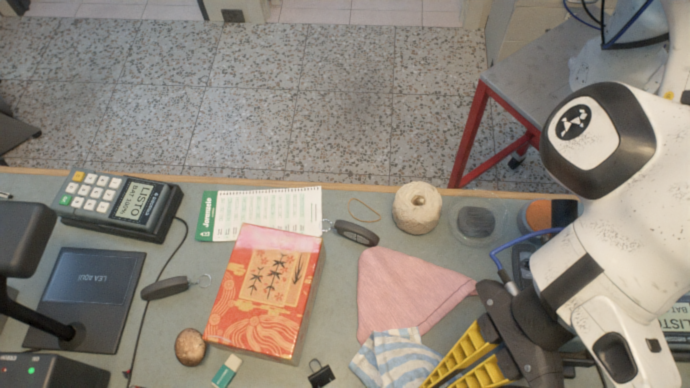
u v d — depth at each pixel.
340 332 0.664
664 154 0.329
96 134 1.979
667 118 0.342
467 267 0.702
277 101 2.023
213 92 2.061
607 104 0.362
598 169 0.351
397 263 0.688
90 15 2.331
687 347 0.597
